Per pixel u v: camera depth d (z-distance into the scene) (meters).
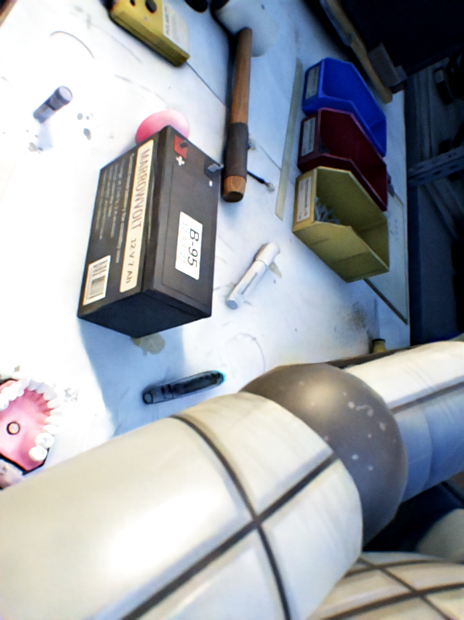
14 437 0.340
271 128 0.743
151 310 0.392
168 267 0.372
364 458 0.051
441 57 0.977
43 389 0.354
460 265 1.318
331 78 0.889
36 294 0.389
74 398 0.396
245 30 0.669
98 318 0.412
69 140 0.446
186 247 0.392
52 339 0.392
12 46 0.420
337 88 0.904
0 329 0.361
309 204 0.720
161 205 0.381
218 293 0.564
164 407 0.467
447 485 0.071
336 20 0.894
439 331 1.109
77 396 0.399
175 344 0.495
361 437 0.052
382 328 0.913
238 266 0.605
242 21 0.665
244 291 0.574
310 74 0.863
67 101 0.400
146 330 0.435
